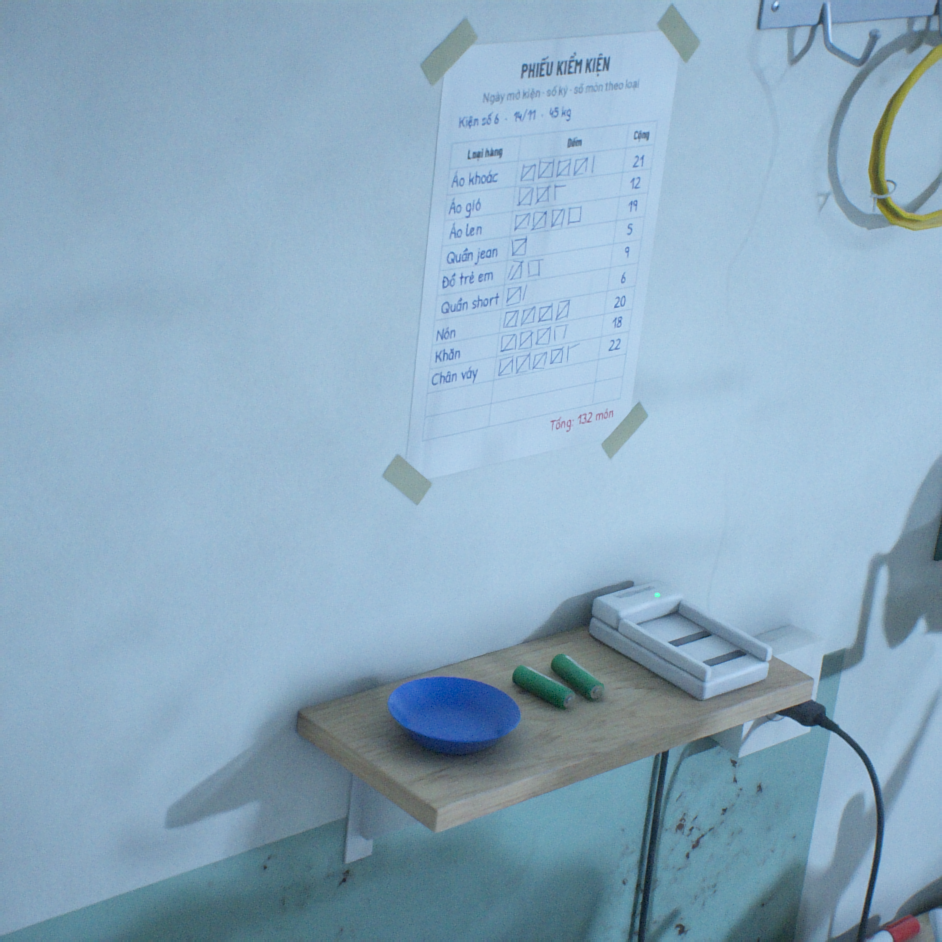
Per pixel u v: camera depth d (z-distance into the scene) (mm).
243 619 1473
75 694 1404
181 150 1311
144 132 1290
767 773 1932
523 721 1551
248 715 1507
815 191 1698
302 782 1564
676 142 1581
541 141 1495
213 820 1521
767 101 1627
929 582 1991
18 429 1306
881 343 1820
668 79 1553
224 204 1345
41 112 1242
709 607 1796
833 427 1818
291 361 1422
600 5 1487
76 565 1368
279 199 1370
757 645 1639
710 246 1643
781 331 1731
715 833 1913
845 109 1687
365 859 1635
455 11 1408
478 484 1573
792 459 1798
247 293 1380
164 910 1521
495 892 1746
